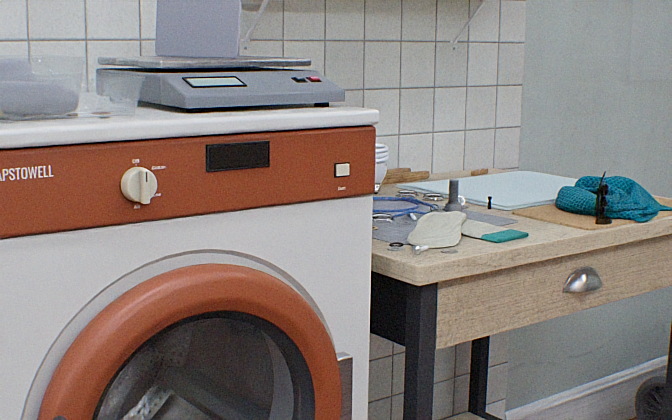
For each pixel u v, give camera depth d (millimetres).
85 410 1068
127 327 1086
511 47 2385
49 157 1032
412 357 1439
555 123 2548
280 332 1234
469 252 1444
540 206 1844
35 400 1085
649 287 1786
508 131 2430
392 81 2164
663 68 2817
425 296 1412
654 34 2762
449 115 2292
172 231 1149
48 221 1044
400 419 2368
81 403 1064
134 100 1316
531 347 2649
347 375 1326
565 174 2611
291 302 1226
